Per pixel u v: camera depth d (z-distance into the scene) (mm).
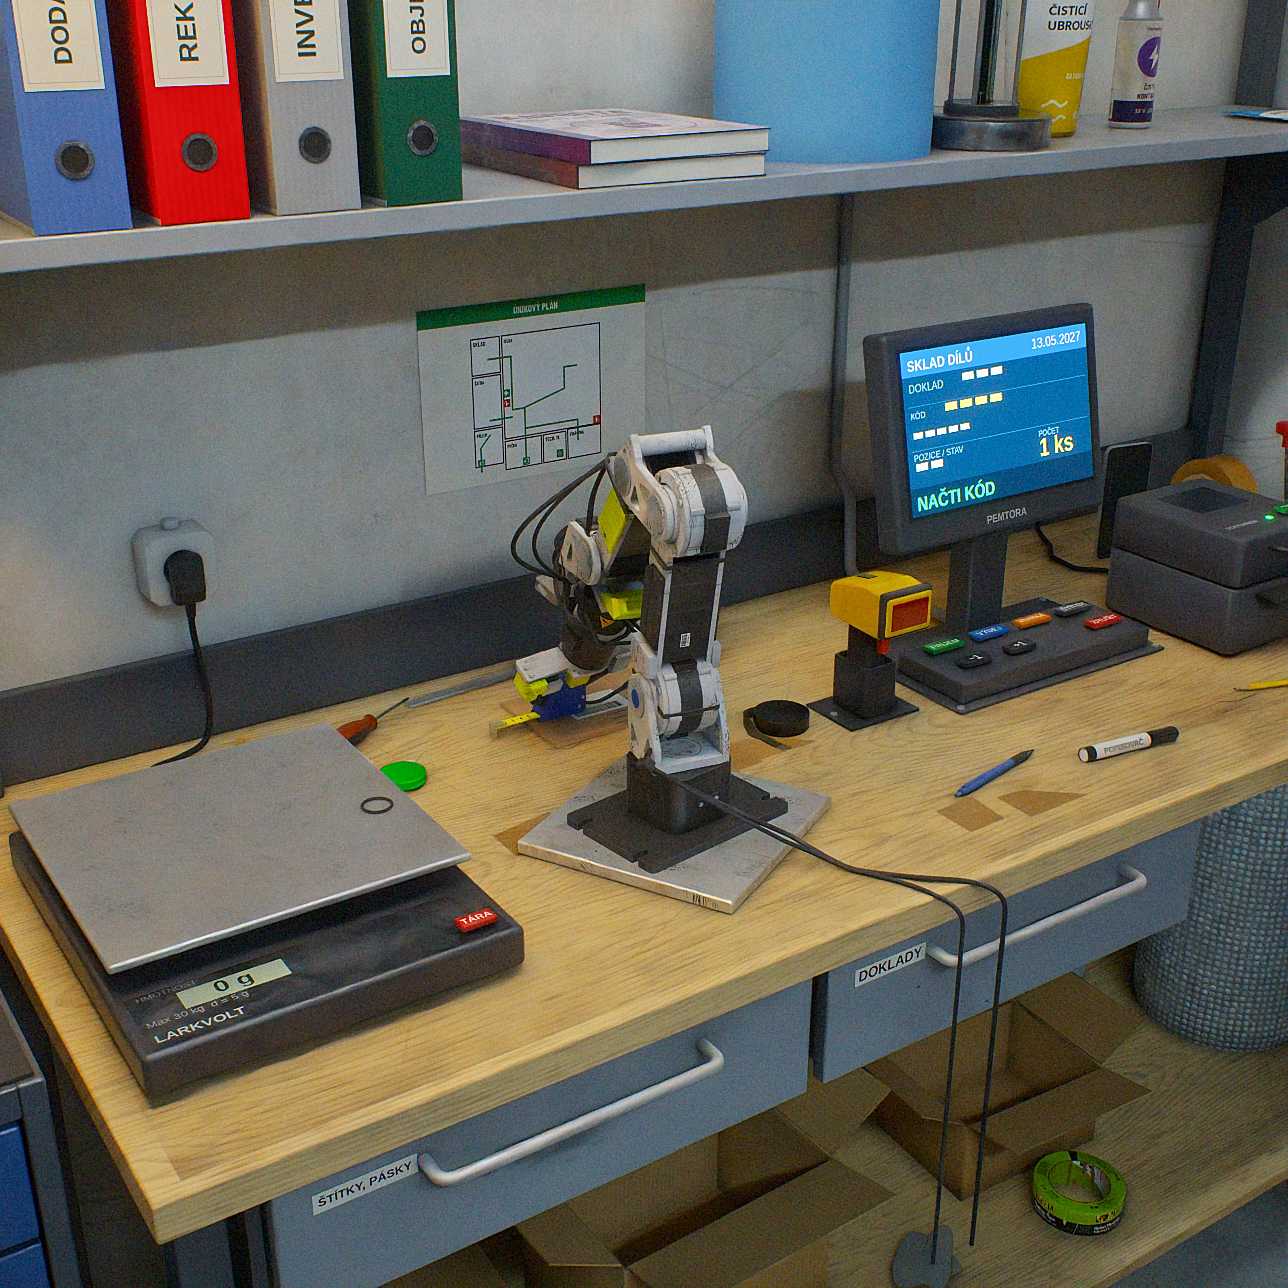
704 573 1441
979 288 2224
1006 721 1795
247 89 1325
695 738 1555
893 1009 1500
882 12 1626
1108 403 2452
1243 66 2334
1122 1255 2029
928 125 1729
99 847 1392
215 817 1440
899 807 1613
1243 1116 2273
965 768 1691
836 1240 2052
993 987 1577
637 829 1525
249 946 1306
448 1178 1210
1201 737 1759
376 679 1852
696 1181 2106
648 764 1480
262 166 1334
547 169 1528
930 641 1995
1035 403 1918
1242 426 2563
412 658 1870
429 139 1382
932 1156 2151
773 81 1660
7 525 1597
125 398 1621
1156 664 1940
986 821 1587
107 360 1599
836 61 1636
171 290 1611
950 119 1783
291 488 1753
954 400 1848
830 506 2203
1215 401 2504
